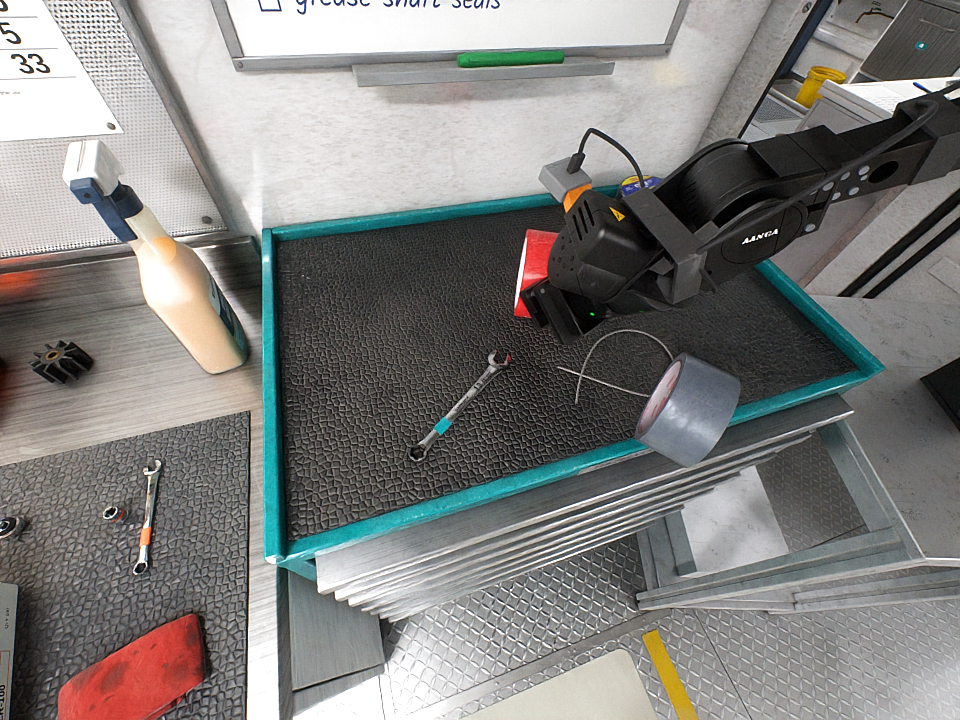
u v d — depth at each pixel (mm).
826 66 3655
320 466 407
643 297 327
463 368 491
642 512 711
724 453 489
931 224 1283
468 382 479
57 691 353
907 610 1243
